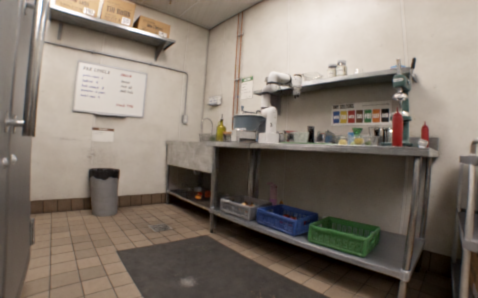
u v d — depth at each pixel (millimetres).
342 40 2069
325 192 2168
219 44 3519
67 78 2392
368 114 1889
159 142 3259
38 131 2214
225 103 3334
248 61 3020
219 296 1231
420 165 1030
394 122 1114
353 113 1990
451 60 1421
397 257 1217
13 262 709
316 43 2281
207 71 3720
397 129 1101
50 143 2302
